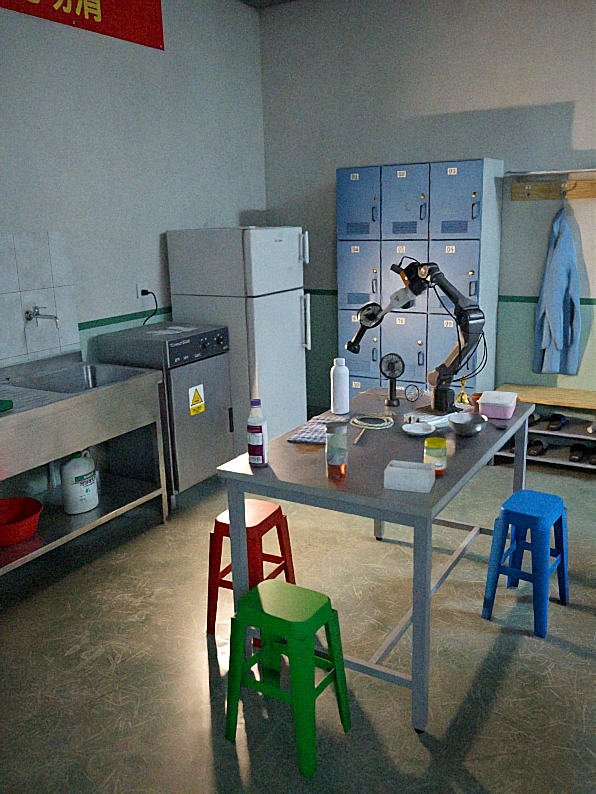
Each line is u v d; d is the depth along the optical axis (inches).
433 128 170.61
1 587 119.41
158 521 143.64
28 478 138.15
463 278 157.91
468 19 161.06
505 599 111.36
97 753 81.64
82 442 120.31
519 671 93.97
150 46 154.26
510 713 86.20
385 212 163.74
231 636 80.10
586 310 162.26
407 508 76.11
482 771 77.44
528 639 100.87
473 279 156.82
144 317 161.51
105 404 124.00
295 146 190.38
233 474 87.61
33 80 129.98
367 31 173.44
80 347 146.10
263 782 76.79
